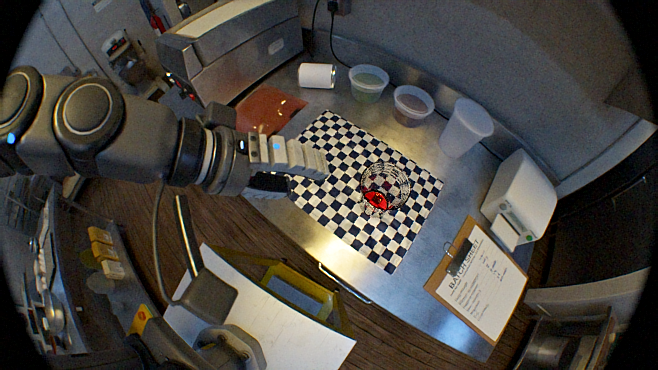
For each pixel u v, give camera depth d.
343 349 0.322
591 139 0.207
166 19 1.328
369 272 0.393
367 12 0.482
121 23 1.145
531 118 0.361
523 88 0.329
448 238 0.414
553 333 0.597
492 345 0.277
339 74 0.649
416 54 0.506
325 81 0.563
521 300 0.972
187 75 0.404
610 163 0.158
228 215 1.376
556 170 0.368
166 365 0.142
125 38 1.079
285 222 0.441
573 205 0.904
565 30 0.128
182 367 0.157
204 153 0.109
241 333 0.318
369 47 0.569
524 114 0.374
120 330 0.855
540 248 1.134
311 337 0.335
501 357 0.779
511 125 0.433
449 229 0.422
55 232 0.385
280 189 0.205
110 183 1.513
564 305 0.557
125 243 1.239
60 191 1.243
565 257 0.776
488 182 0.470
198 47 0.377
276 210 0.453
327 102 0.589
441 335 0.318
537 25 0.184
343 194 0.466
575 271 0.594
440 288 0.362
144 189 1.473
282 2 0.468
